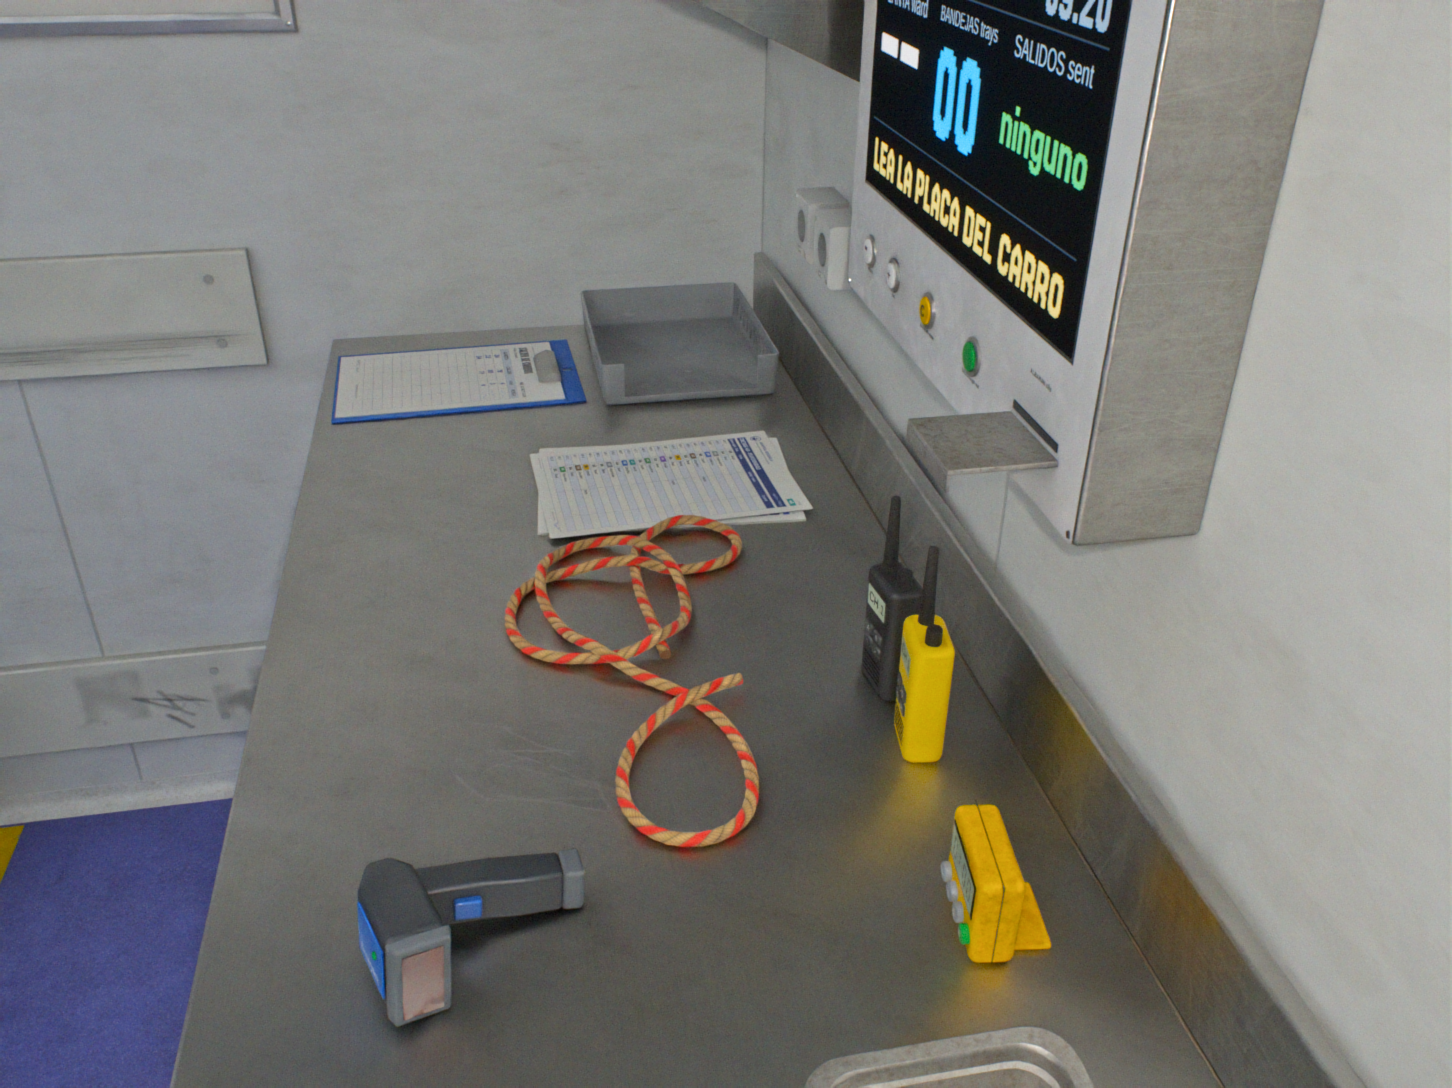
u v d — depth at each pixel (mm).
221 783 2301
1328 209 644
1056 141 746
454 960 843
